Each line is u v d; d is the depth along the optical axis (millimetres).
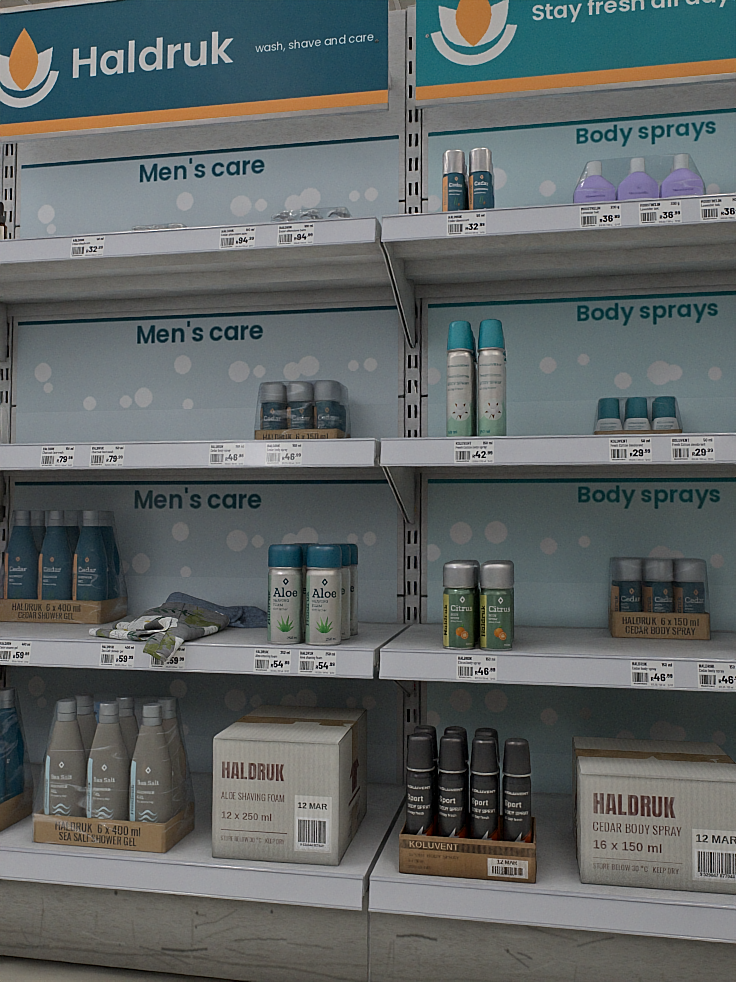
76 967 1400
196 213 1882
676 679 1282
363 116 1821
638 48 1564
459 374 1388
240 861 1340
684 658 1285
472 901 1247
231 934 1339
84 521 1748
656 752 1381
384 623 1759
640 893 1229
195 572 1849
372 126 1817
